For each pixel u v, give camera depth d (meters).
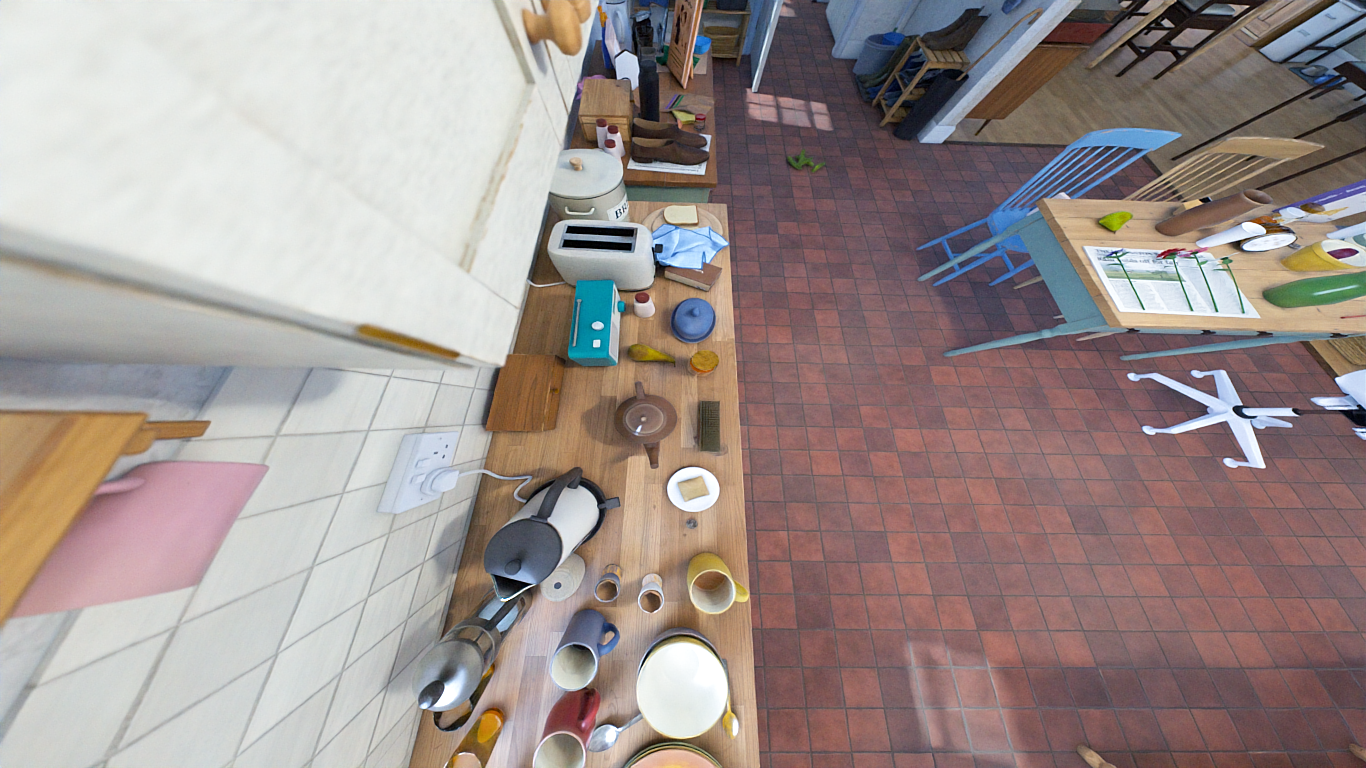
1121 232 1.229
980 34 2.099
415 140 0.138
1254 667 1.264
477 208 0.183
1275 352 1.853
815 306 1.899
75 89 0.055
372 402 0.418
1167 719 1.195
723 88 2.793
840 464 1.537
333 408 0.369
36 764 0.198
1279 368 1.811
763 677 1.214
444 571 0.572
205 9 0.075
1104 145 1.334
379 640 0.442
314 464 0.351
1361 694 1.239
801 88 2.824
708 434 0.710
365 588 0.418
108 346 0.142
